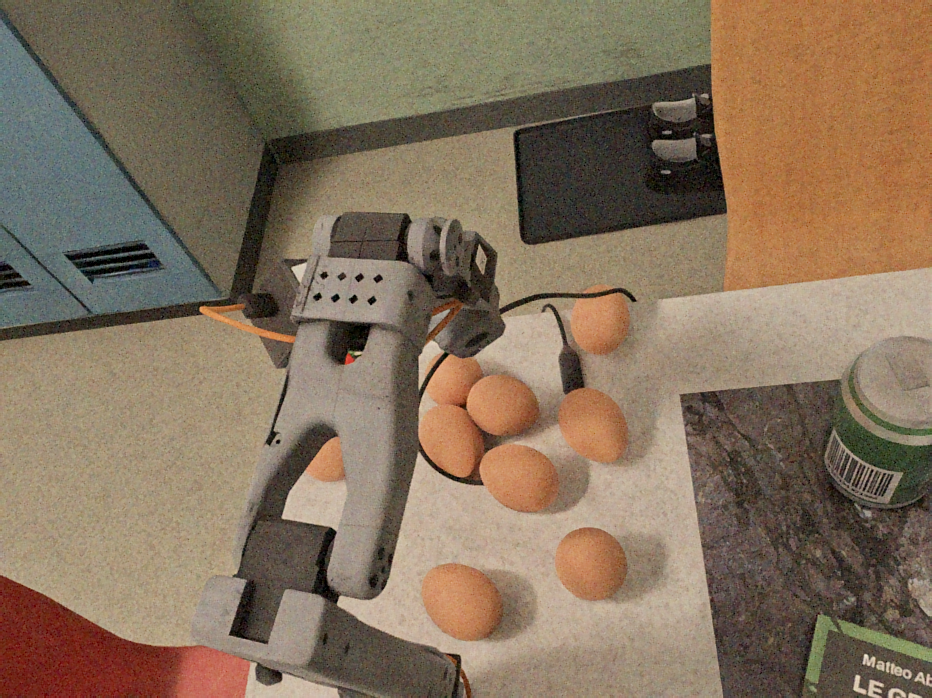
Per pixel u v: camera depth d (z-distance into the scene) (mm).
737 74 851
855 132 878
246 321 1742
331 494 606
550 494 538
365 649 313
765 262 973
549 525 553
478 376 592
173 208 1504
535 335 643
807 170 917
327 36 1704
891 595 479
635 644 498
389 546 301
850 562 494
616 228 1631
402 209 1820
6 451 1696
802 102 863
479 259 374
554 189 1740
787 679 467
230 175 1745
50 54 1211
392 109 1860
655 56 1725
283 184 1964
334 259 337
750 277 970
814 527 510
